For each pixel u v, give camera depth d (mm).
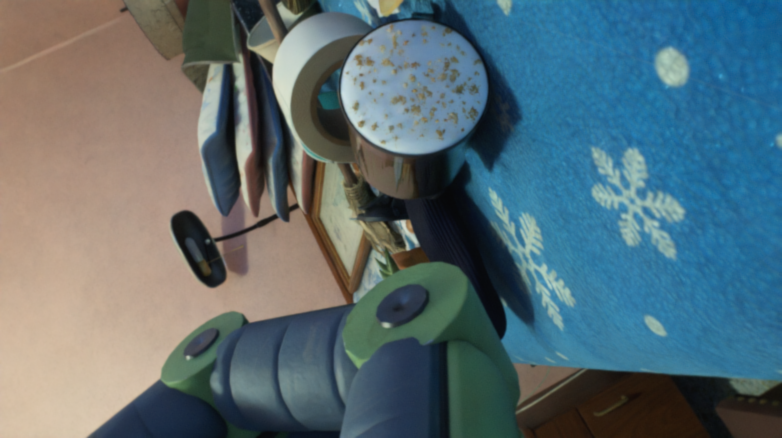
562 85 213
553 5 191
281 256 1800
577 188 245
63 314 1777
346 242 1394
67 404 1684
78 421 1666
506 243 399
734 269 168
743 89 132
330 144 418
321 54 369
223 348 67
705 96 145
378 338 51
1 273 1834
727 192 155
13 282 1821
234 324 72
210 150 1274
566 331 361
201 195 1886
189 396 67
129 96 2031
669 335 234
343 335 54
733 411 604
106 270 1817
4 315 1786
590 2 171
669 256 200
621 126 188
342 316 59
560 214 275
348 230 1339
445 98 256
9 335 1764
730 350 200
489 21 244
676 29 143
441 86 257
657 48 153
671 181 177
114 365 1715
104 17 2106
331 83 978
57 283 1812
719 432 1480
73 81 2066
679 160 168
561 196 264
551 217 287
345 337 54
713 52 135
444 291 52
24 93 2061
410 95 256
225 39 1232
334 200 1365
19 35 1994
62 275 1820
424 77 258
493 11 237
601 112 196
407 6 347
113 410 1671
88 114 2016
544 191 278
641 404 1206
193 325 1742
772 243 148
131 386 1691
